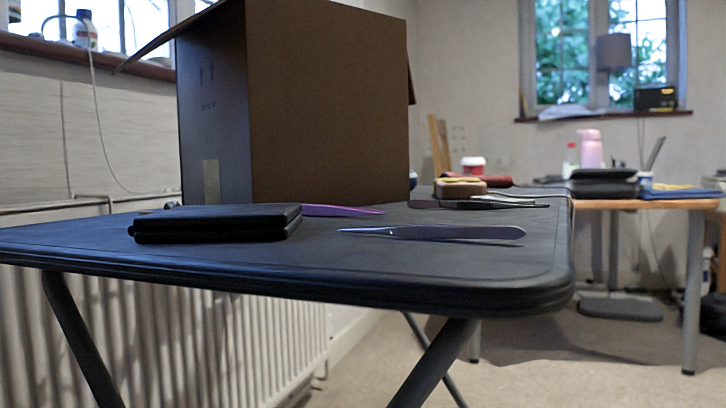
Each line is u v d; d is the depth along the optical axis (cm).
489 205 46.0
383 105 57.3
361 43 54.5
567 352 186.0
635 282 272.3
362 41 54.6
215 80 51.4
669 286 265.8
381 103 57.0
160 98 99.3
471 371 172.6
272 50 46.9
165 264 25.5
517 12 284.7
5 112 69.1
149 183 96.8
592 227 279.9
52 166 76.6
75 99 80.4
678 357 175.6
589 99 290.9
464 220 39.0
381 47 56.6
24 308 61.7
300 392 151.1
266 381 118.2
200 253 27.0
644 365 170.5
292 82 48.7
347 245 28.4
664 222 265.3
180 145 61.6
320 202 51.8
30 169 73.0
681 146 258.6
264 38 46.3
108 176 87.2
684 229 261.8
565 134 280.8
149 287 83.3
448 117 305.6
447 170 276.1
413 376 29.6
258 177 46.7
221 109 50.8
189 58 57.0
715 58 248.3
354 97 54.2
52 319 65.1
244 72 46.1
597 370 168.6
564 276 19.9
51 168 76.4
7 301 59.1
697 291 156.2
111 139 87.7
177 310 89.9
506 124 292.7
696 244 155.1
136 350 79.5
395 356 188.7
